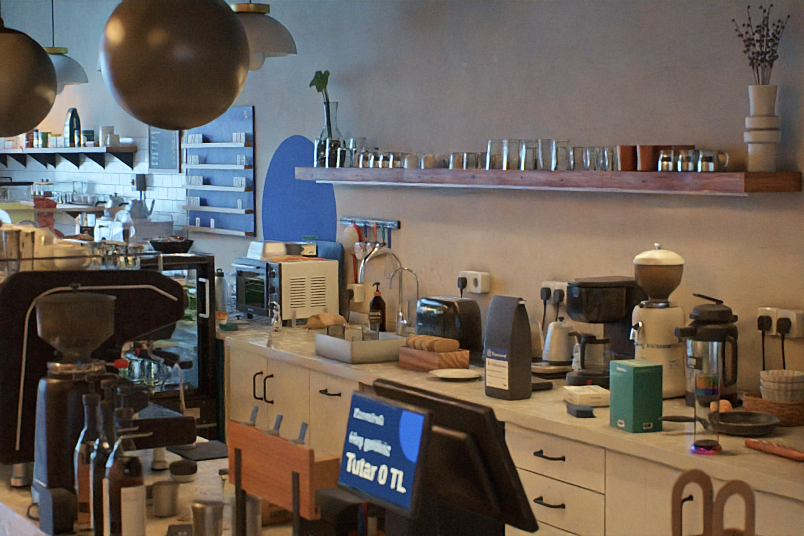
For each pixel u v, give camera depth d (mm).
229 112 7984
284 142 7452
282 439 2700
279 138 7501
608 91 5217
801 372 4351
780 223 4529
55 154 10641
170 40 3096
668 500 3962
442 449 2494
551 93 5506
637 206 5108
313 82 6733
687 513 3898
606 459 4184
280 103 7473
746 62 4624
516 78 5695
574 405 4466
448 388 4960
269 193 7628
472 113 5969
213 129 8179
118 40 3130
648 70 5027
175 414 3772
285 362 5944
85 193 10110
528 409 4547
